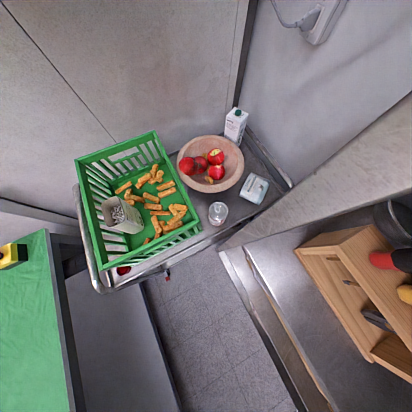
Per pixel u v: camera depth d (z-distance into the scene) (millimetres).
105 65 468
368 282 206
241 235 309
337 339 279
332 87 443
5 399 433
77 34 394
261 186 678
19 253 548
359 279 216
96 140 656
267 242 341
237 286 1166
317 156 578
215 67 624
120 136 691
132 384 916
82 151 669
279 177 835
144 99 604
